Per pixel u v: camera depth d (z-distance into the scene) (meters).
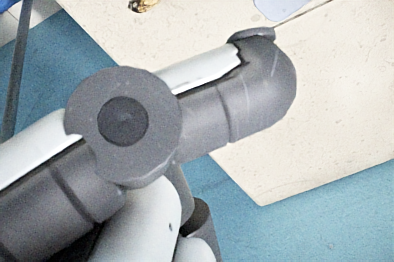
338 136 0.512
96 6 0.358
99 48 1.090
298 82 0.441
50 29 1.296
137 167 0.089
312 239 0.565
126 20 0.371
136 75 0.093
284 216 0.602
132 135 0.090
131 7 0.361
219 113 0.096
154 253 0.102
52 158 0.087
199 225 0.141
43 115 1.054
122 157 0.089
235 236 0.623
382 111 0.486
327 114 0.482
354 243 0.535
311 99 0.462
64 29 1.248
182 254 0.132
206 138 0.097
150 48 0.395
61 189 0.086
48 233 0.087
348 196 0.571
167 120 0.092
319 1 0.372
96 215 0.092
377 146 0.534
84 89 0.091
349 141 0.522
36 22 1.361
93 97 0.091
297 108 0.470
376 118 0.494
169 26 0.379
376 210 0.543
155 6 0.348
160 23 0.376
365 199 0.557
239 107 0.097
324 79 0.441
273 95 0.099
